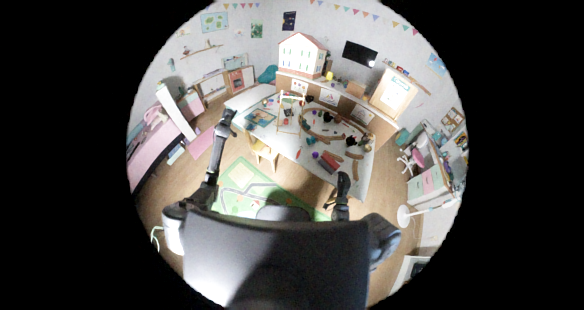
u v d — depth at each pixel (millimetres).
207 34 832
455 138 533
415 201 942
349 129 901
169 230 70
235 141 1380
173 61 664
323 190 1140
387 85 618
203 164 1107
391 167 1437
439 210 579
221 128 391
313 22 1341
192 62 1013
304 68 898
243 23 1175
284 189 1099
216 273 52
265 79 2454
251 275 52
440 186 552
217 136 384
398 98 620
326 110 1003
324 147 741
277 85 1204
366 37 1119
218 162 392
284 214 743
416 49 632
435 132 1069
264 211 736
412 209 994
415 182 1062
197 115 1651
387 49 1054
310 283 64
